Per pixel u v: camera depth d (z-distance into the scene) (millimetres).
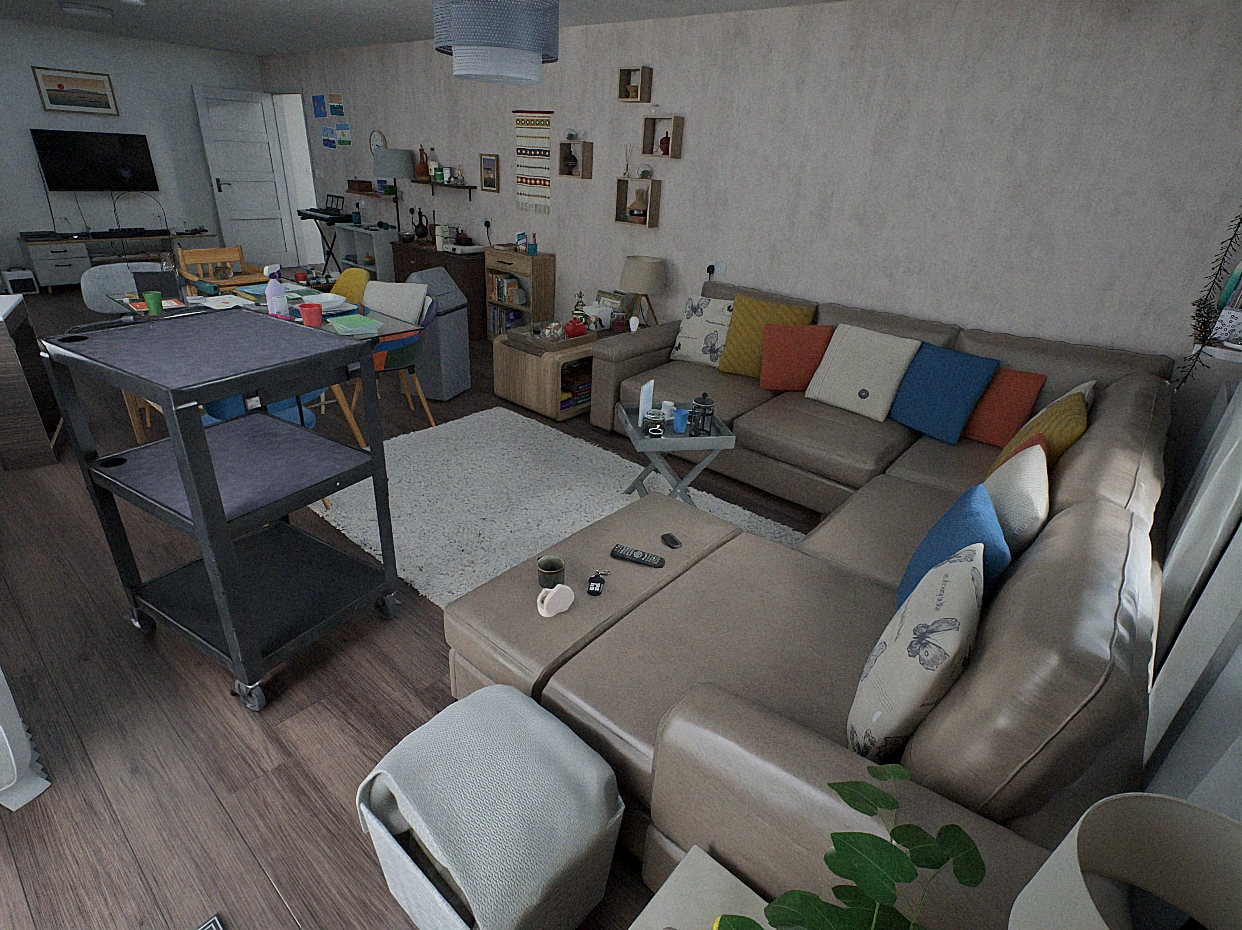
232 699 1971
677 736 1246
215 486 1586
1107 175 2872
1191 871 736
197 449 1523
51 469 3195
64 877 1481
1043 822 1081
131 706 1926
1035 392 2918
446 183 5737
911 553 2148
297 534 2463
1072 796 1129
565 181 4955
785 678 1581
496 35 2152
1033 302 3199
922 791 1060
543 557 1896
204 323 1968
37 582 2414
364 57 6129
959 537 1559
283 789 1711
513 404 4368
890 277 3607
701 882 1167
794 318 3613
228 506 1734
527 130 5036
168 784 1705
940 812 1019
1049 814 1095
